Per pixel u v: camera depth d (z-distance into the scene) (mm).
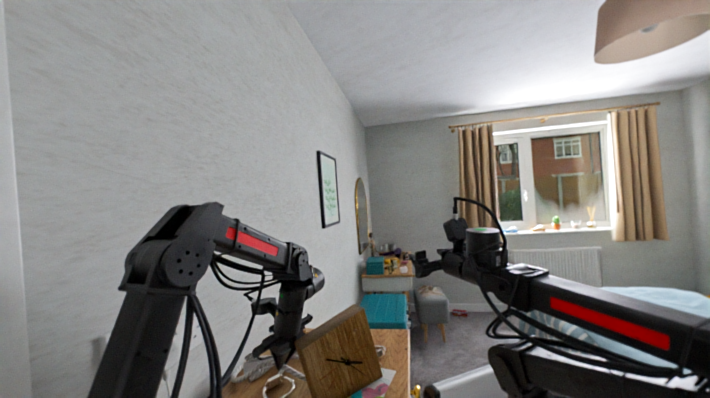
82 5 431
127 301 323
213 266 467
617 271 2971
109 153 455
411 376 2143
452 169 3251
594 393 358
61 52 399
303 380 600
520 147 3269
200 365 611
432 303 2554
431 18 1418
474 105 2892
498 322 468
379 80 2116
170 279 319
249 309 805
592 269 2938
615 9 1074
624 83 2559
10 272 323
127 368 290
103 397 283
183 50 627
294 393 609
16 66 352
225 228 412
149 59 540
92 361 411
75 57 416
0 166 321
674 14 947
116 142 467
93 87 438
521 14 1438
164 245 334
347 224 2130
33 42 370
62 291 381
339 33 1489
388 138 3377
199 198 643
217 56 743
